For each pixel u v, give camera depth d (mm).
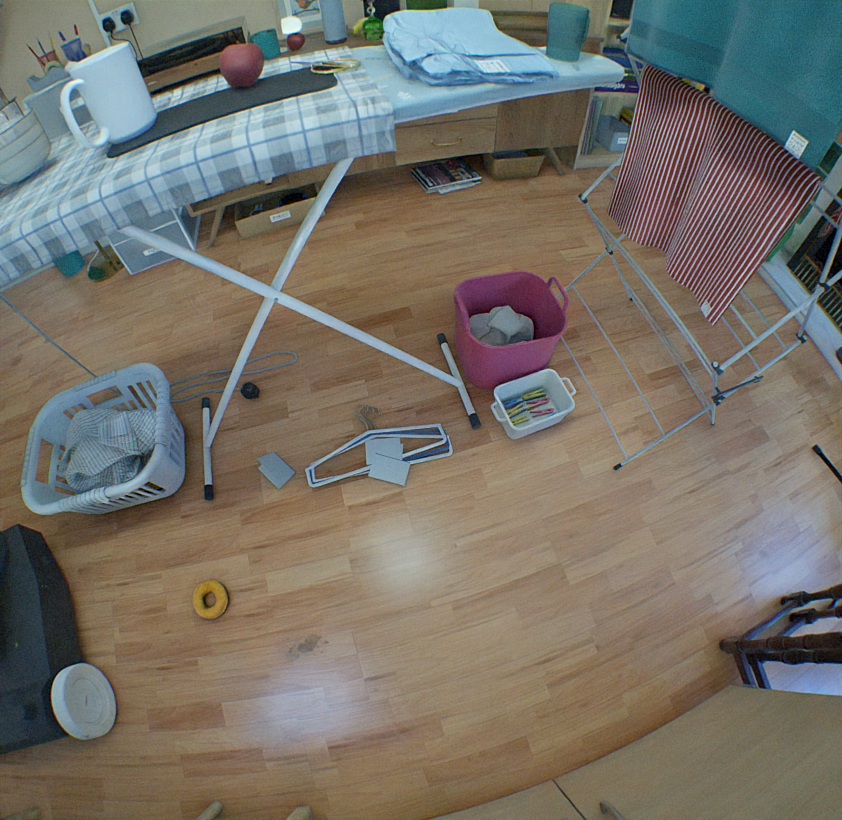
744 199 532
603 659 861
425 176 1841
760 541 963
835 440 1098
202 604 936
